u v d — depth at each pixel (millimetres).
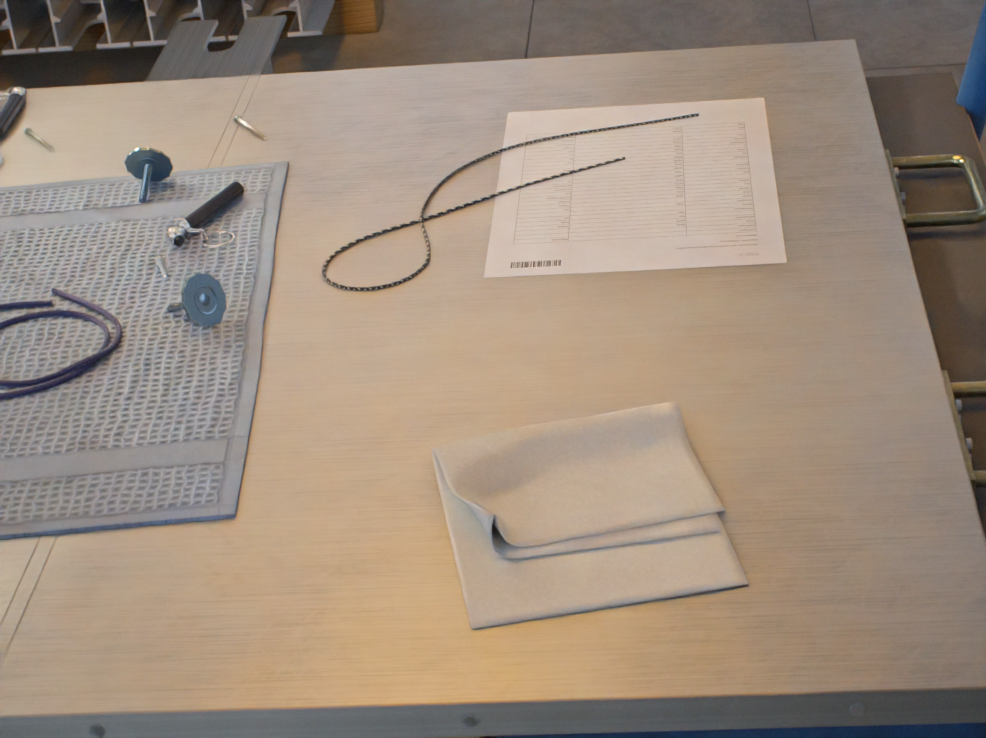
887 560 1072
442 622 1059
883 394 1220
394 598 1082
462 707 1001
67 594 1112
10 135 1714
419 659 1033
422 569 1103
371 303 1384
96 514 1175
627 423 1183
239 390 1288
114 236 1510
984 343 1307
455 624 1057
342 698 1011
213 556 1132
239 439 1235
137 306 1405
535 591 1072
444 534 1131
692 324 1318
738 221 1445
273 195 1550
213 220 1518
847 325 1299
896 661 998
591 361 1287
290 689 1021
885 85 1698
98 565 1134
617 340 1308
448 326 1345
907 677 987
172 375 1313
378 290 1401
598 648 1028
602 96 1674
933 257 1418
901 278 1348
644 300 1353
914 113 1641
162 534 1156
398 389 1278
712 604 1052
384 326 1353
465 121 1653
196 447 1231
